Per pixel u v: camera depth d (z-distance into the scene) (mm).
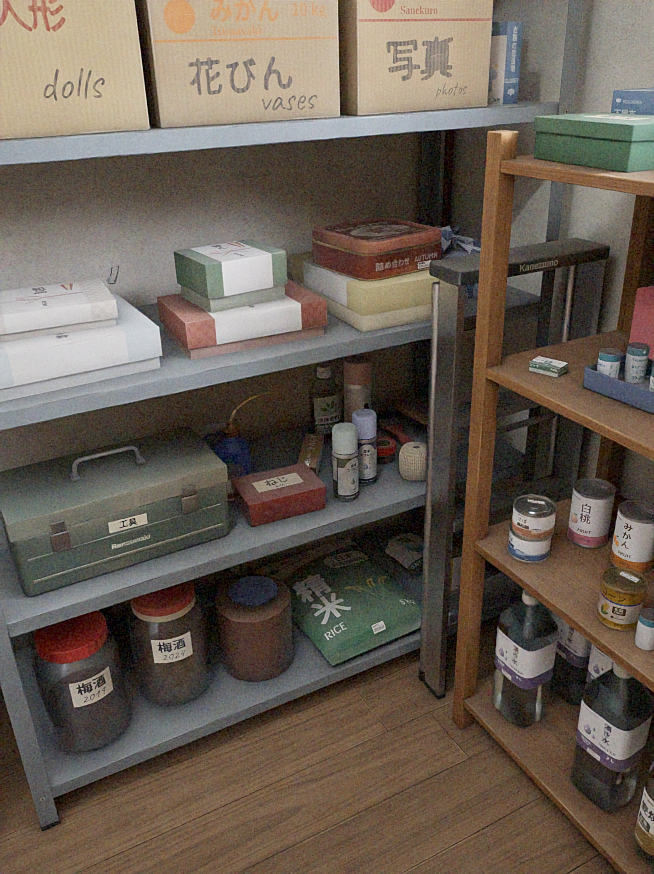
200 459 1613
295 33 1286
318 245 1687
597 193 1660
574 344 1547
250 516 1680
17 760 1814
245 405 2070
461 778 1734
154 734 1733
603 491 1561
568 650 1739
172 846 1603
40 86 1140
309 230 1963
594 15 1562
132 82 1198
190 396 1983
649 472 1711
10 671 1459
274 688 1850
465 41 1445
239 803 1692
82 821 1663
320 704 1944
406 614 2024
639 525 1457
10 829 1650
